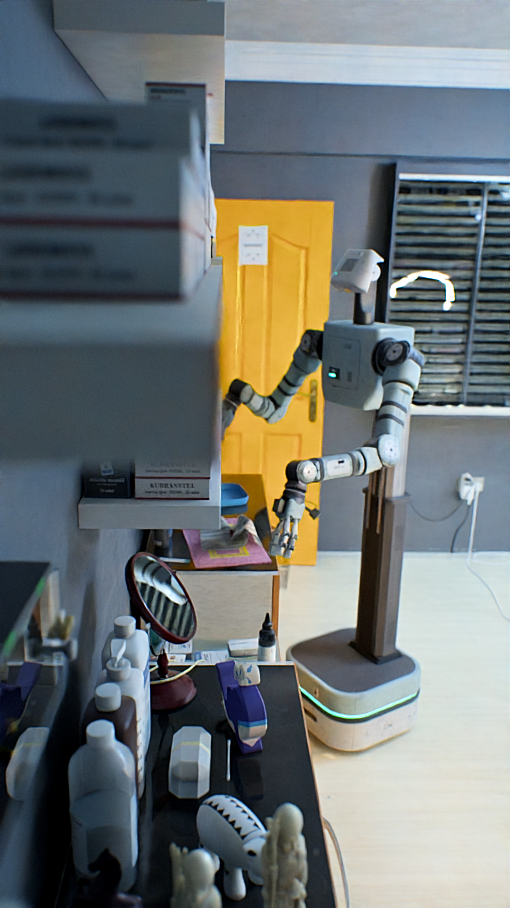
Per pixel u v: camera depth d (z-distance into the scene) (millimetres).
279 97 3643
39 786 967
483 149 3746
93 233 377
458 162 3848
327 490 4317
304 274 3863
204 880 718
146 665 1198
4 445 237
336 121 3683
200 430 238
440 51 3514
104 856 841
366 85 3643
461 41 3379
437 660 3331
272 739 1274
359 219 3907
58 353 229
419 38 3347
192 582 1932
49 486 1007
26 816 902
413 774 2597
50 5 985
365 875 2171
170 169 370
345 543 4414
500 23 3106
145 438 238
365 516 2762
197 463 241
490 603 3890
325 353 2542
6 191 370
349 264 2388
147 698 1219
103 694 1002
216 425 238
